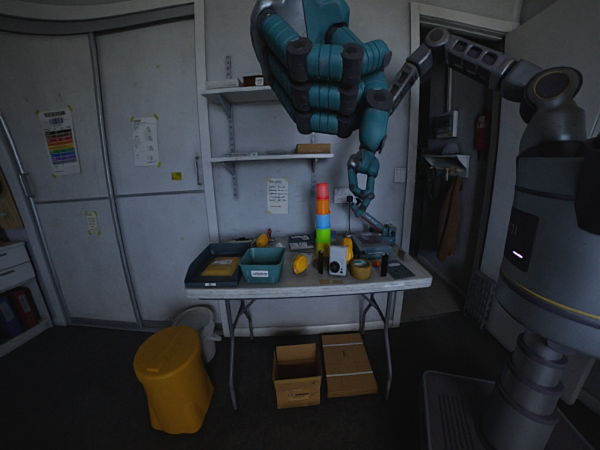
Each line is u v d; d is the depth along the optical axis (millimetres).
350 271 1006
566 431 663
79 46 1166
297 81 231
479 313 1562
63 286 1550
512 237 545
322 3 242
